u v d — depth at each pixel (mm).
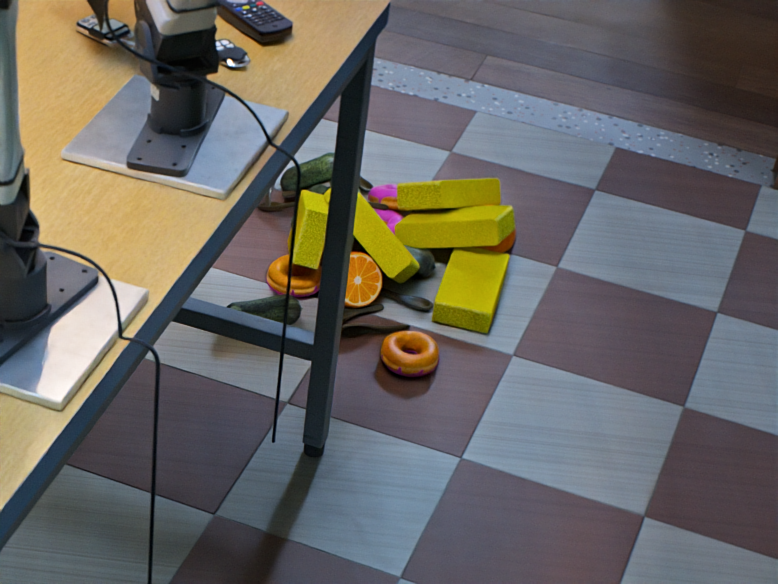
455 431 2737
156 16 1799
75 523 2574
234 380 2833
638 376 2848
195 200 1823
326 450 2701
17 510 1494
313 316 2968
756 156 3395
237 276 3058
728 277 3070
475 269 2991
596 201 3258
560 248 3134
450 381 2835
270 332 2572
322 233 2924
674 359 2884
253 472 2662
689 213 3230
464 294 2934
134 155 1851
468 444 2716
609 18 3849
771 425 2753
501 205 3053
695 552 2528
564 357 2886
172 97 1851
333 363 2565
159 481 2645
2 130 1481
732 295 3027
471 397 2803
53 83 2016
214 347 2900
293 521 2578
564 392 2814
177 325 2947
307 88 2010
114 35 1746
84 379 1587
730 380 2842
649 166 3358
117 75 2031
